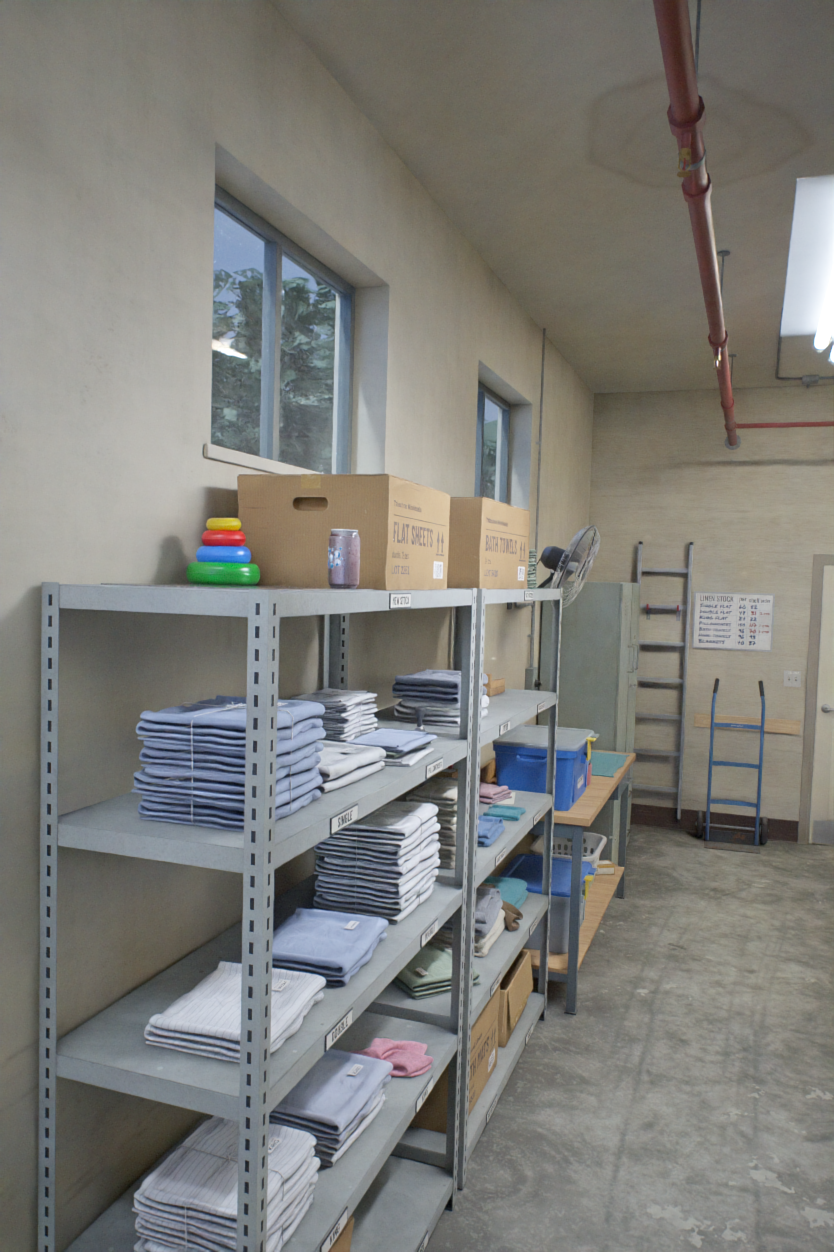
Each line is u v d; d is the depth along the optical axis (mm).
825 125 2919
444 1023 2842
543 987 3991
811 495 6696
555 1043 3770
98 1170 1939
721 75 2651
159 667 2057
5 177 1578
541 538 5659
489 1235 2657
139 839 1641
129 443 1922
